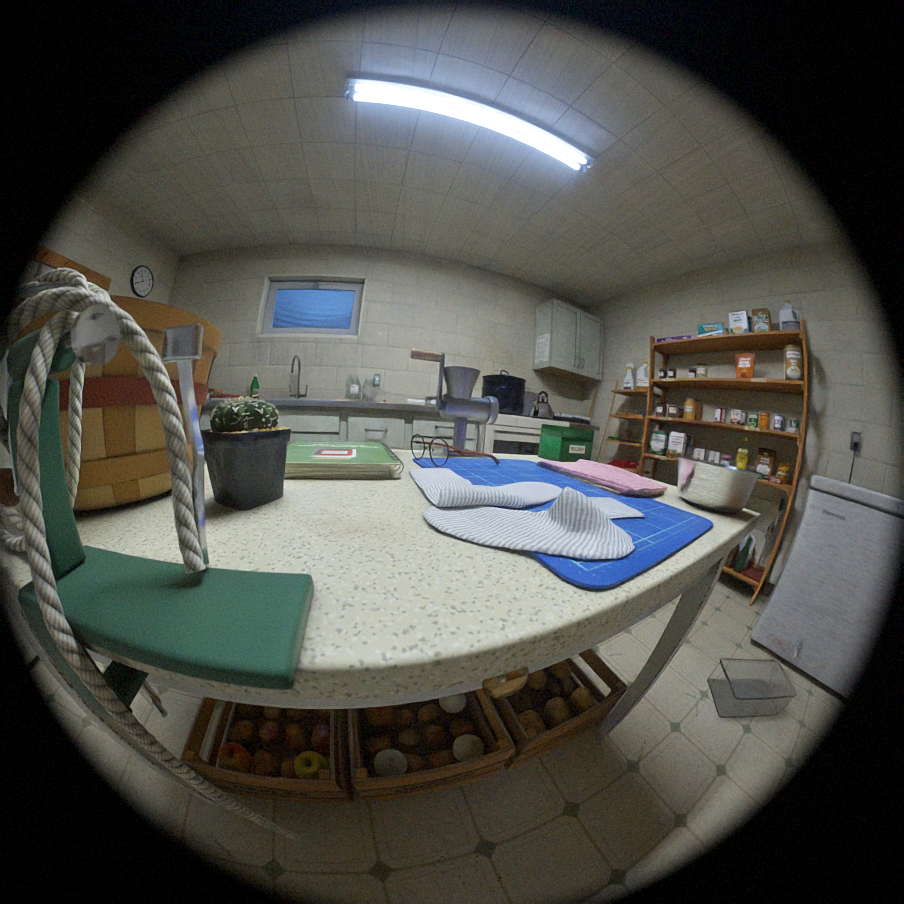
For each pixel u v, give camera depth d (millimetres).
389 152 800
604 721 445
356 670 78
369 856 148
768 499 920
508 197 1138
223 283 1470
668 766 272
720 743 251
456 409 615
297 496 250
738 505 252
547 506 277
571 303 2458
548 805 274
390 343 2055
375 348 2029
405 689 86
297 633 77
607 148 573
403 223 1488
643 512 267
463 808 289
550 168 827
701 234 842
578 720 391
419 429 1695
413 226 1528
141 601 57
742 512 279
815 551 376
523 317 2338
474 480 375
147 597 60
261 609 81
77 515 92
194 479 91
